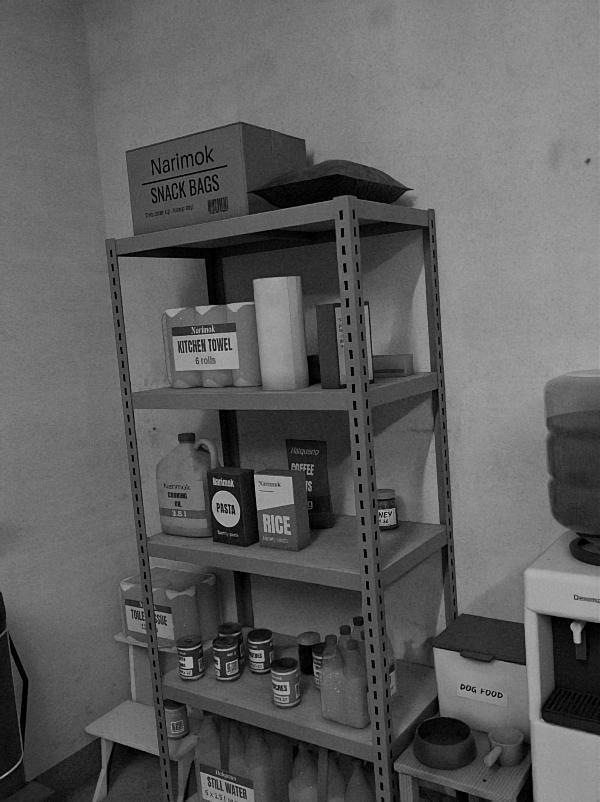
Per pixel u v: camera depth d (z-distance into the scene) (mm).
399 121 2018
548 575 1583
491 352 1961
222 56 2318
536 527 1956
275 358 1859
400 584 2213
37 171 2478
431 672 2143
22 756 2102
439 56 1932
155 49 2466
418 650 2209
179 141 1973
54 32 2532
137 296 2667
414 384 1901
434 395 2063
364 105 2070
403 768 1757
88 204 2648
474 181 1925
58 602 2545
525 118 1833
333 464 2290
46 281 2506
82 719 2626
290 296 1847
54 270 2532
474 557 2067
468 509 2058
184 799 2379
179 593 2433
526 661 1640
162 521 2216
